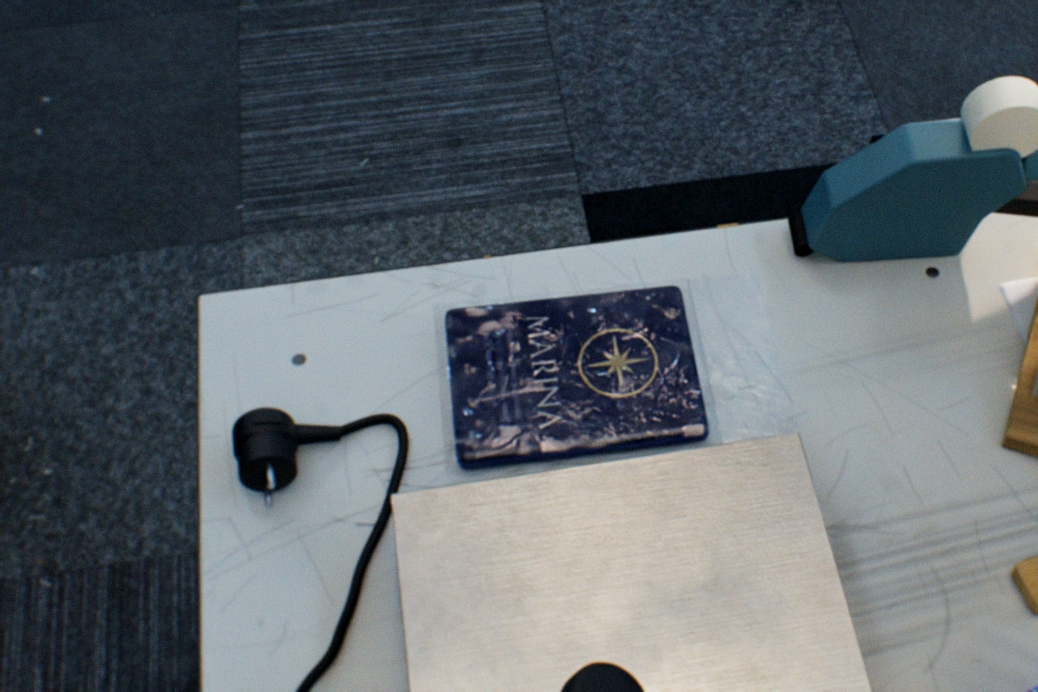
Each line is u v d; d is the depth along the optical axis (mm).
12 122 2271
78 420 1950
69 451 1921
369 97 2342
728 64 2430
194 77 2350
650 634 797
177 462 1920
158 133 2272
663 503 847
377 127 2303
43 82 2326
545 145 2298
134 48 2383
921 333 1009
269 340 977
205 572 872
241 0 2465
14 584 1801
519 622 797
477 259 1029
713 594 814
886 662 860
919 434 959
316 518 898
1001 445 957
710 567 824
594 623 799
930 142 975
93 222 2158
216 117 2299
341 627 849
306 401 949
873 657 862
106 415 1958
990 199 1005
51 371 1995
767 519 844
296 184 2223
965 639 872
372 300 1002
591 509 842
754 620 805
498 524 833
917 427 962
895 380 984
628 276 1026
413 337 985
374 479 917
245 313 989
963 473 942
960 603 886
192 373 2006
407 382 963
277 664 839
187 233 2155
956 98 2410
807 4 2531
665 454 867
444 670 778
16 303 2061
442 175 2250
